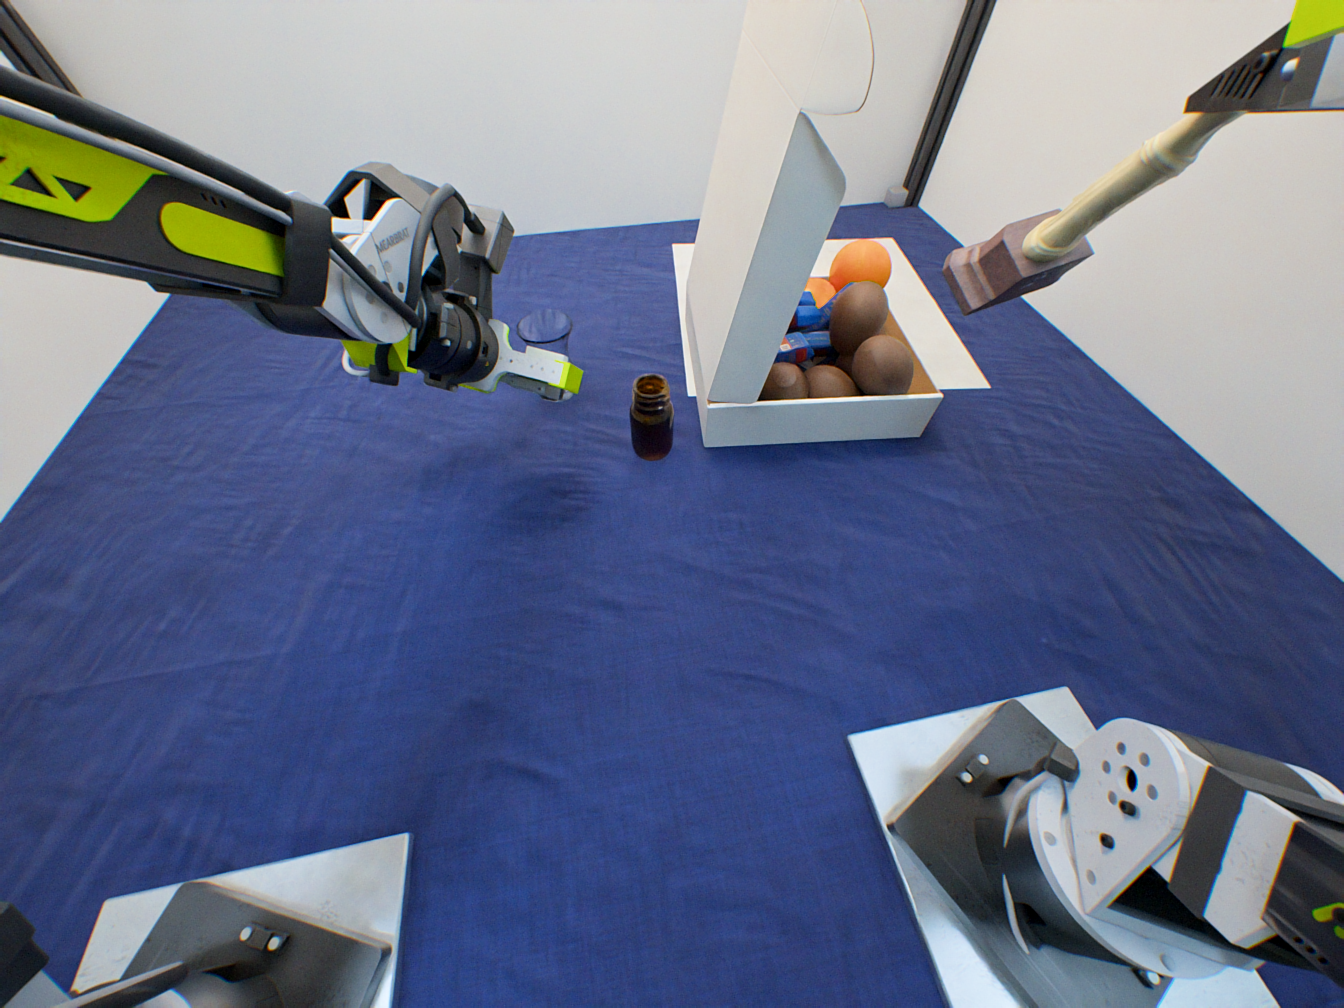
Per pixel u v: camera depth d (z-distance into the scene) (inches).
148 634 16.86
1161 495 20.35
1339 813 7.21
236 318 28.08
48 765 14.47
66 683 15.88
